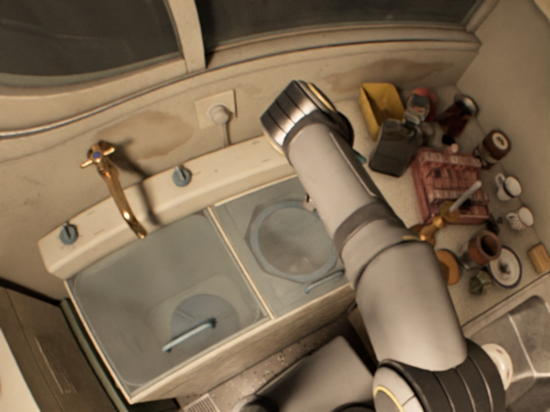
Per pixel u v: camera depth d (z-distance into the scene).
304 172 0.231
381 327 0.213
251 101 0.547
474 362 0.215
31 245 0.476
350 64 0.577
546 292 0.957
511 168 0.877
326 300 0.819
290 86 0.230
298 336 1.255
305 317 0.898
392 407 0.210
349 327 1.568
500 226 0.881
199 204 0.619
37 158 0.339
